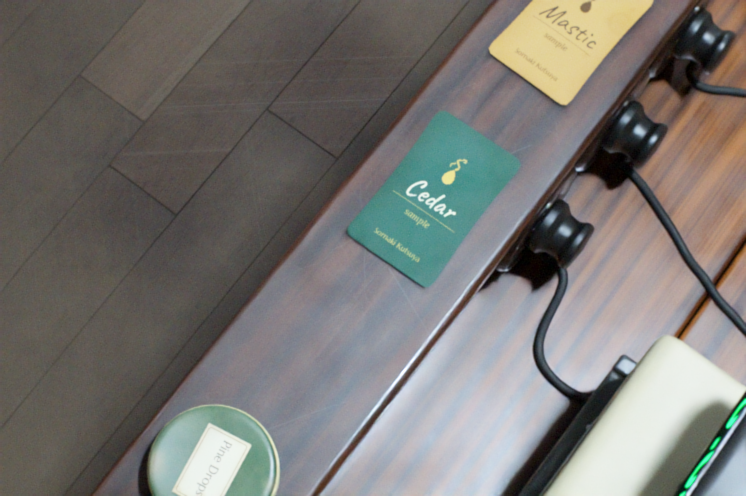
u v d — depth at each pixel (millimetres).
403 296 785
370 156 809
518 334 912
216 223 1905
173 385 1839
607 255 928
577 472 687
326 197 1916
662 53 885
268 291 785
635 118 872
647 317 916
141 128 1945
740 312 917
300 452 759
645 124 875
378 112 1952
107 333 1860
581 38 826
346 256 791
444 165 803
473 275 788
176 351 1853
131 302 1873
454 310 783
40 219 1907
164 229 1903
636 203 939
